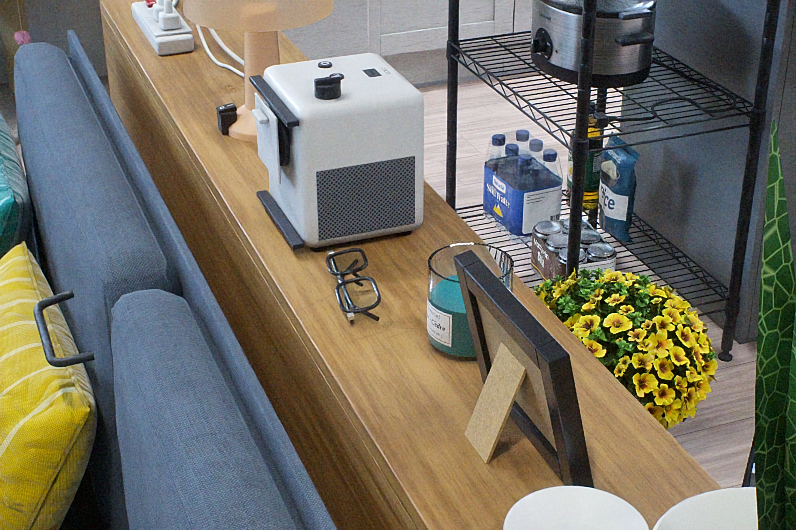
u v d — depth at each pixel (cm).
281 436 114.7
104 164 167.2
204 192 163.4
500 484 105.7
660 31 306.7
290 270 137.6
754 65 274.5
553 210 306.6
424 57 440.2
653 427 112.4
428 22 428.5
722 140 290.6
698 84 278.9
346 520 124.8
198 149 165.8
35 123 185.3
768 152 275.9
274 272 137.2
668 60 291.6
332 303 131.4
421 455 109.2
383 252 141.0
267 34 164.6
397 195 140.2
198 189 166.9
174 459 114.0
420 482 106.0
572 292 248.1
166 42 195.7
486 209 317.7
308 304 131.3
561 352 97.1
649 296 255.2
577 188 256.5
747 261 289.8
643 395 229.9
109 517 168.1
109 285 143.4
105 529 179.4
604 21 265.5
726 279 299.0
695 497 83.4
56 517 151.9
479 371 120.3
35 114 186.4
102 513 176.5
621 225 307.2
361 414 114.4
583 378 119.2
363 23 401.6
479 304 111.1
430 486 105.5
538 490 101.1
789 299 73.0
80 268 152.6
